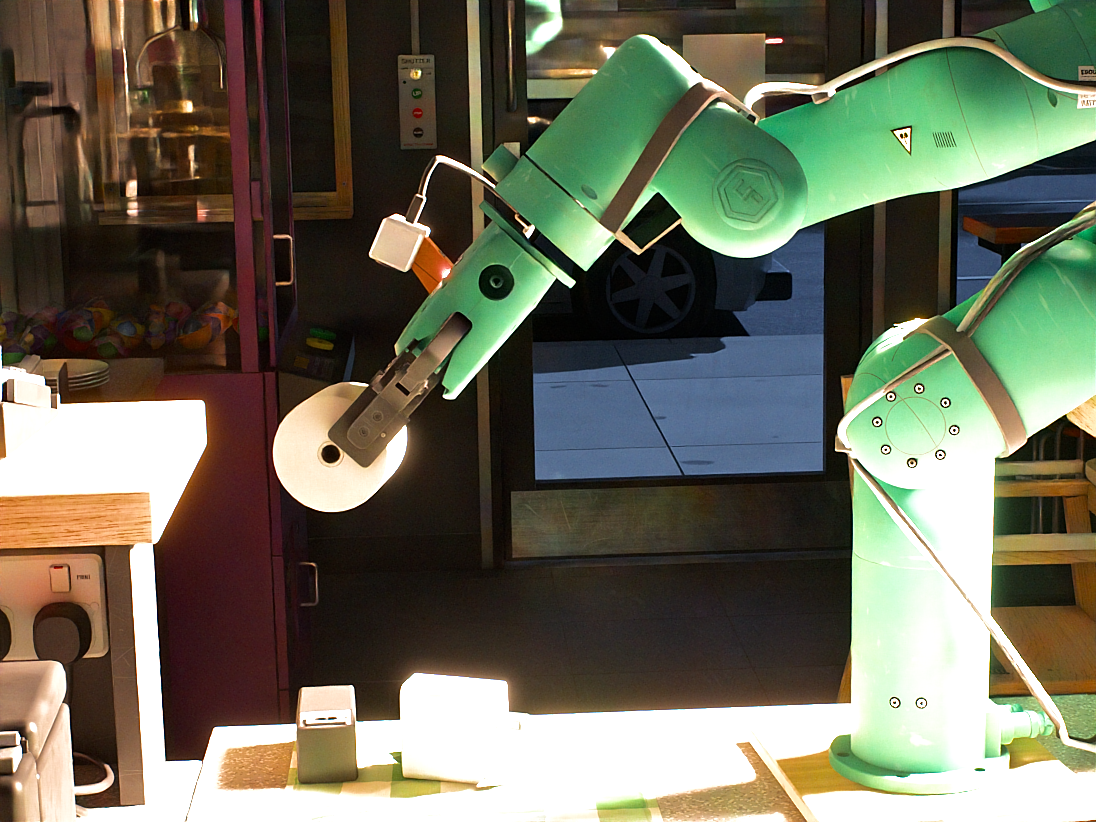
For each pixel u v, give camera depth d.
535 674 4.659
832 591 5.258
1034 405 1.312
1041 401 1.311
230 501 3.582
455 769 1.494
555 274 1.253
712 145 1.227
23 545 1.422
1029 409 1.314
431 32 5.254
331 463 1.257
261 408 3.554
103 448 1.548
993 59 1.235
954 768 1.445
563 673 4.662
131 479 1.445
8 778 1.156
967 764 1.450
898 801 1.420
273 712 3.658
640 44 1.245
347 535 5.489
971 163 1.253
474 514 5.497
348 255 5.349
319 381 3.572
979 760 1.460
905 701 1.436
